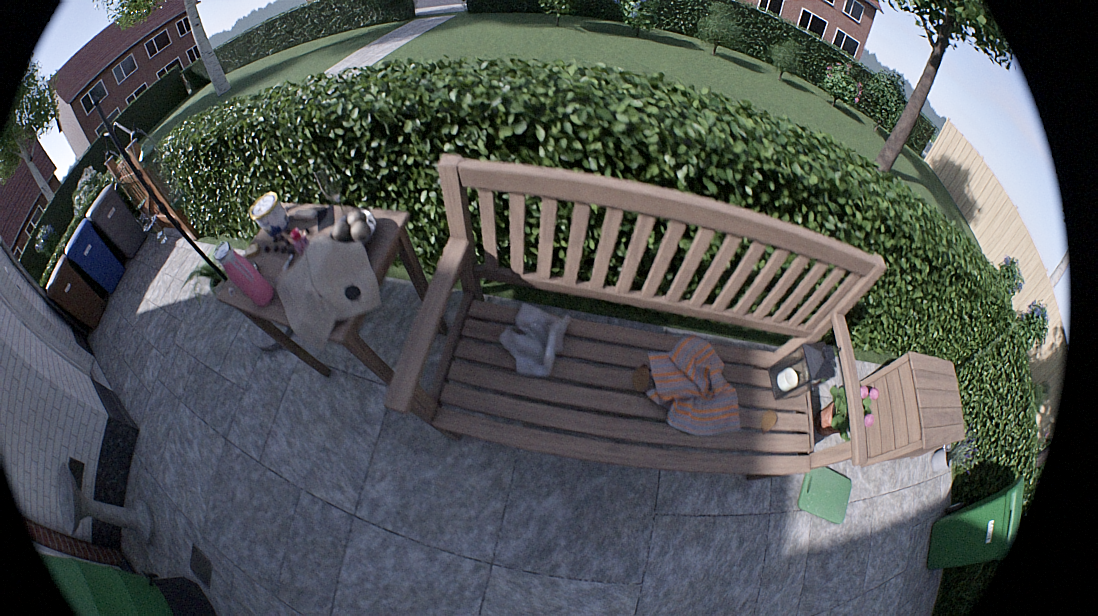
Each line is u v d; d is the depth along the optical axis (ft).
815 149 2.678
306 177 4.461
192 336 4.871
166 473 3.229
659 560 3.165
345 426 4.166
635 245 2.797
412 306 5.252
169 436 3.645
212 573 2.469
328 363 4.690
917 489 2.587
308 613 2.553
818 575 2.490
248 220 5.901
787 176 2.586
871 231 2.752
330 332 2.348
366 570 3.081
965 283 2.002
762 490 3.490
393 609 2.808
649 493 3.675
